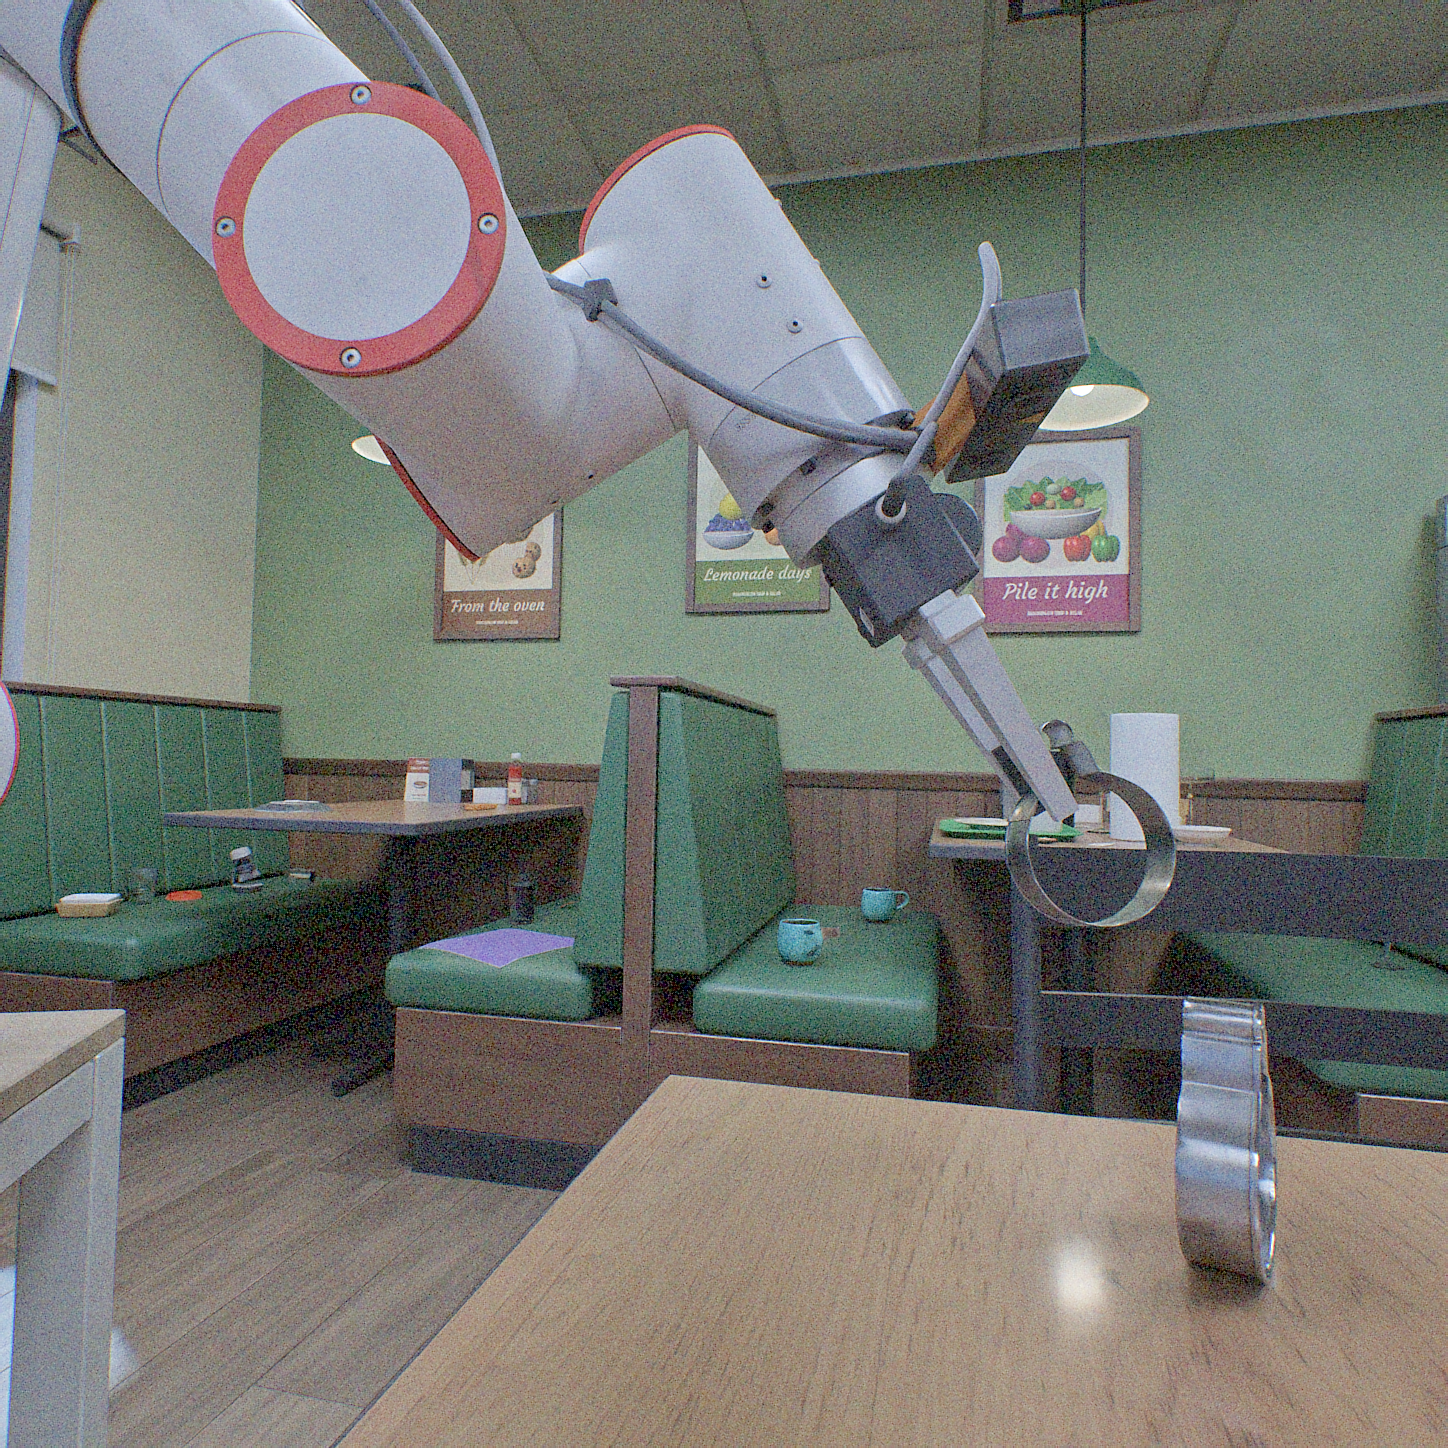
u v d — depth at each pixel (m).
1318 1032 0.712
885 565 0.350
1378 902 0.724
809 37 2.544
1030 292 2.951
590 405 0.364
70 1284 0.512
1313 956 2.249
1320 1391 0.237
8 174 0.451
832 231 3.108
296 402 3.561
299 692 3.500
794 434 0.350
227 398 3.429
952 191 3.022
